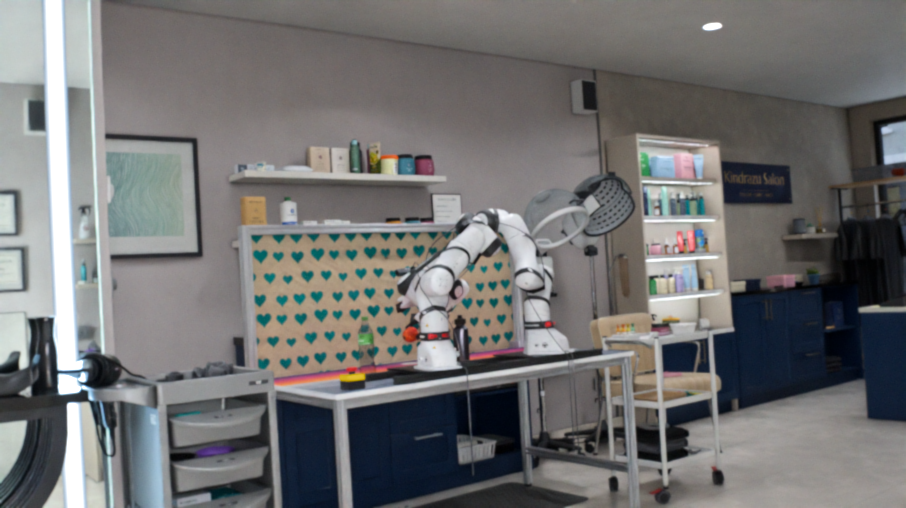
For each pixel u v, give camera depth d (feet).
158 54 13.672
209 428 7.622
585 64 19.339
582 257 19.212
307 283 12.445
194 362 13.714
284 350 12.156
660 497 12.935
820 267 25.301
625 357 12.646
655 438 13.388
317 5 14.162
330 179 14.738
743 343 20.966
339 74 15.700
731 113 23.047
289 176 14.162
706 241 21.008
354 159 15.002
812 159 25.425
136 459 7.962
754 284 21.999
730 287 21.197
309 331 12.413
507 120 18.119
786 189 24.236
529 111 18.521
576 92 19.178
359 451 13.614
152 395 7.300
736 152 23.066
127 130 13.299
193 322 13.748
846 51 19.415
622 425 19.598
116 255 13.003
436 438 14.507
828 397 21.820
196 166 13.865
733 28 17.029
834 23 17.024
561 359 11.871
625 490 13.952
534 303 12.034
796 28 17.261
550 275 12.250
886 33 17.988
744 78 21.731
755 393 21.146
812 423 18.515
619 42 17.627
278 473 7.945
